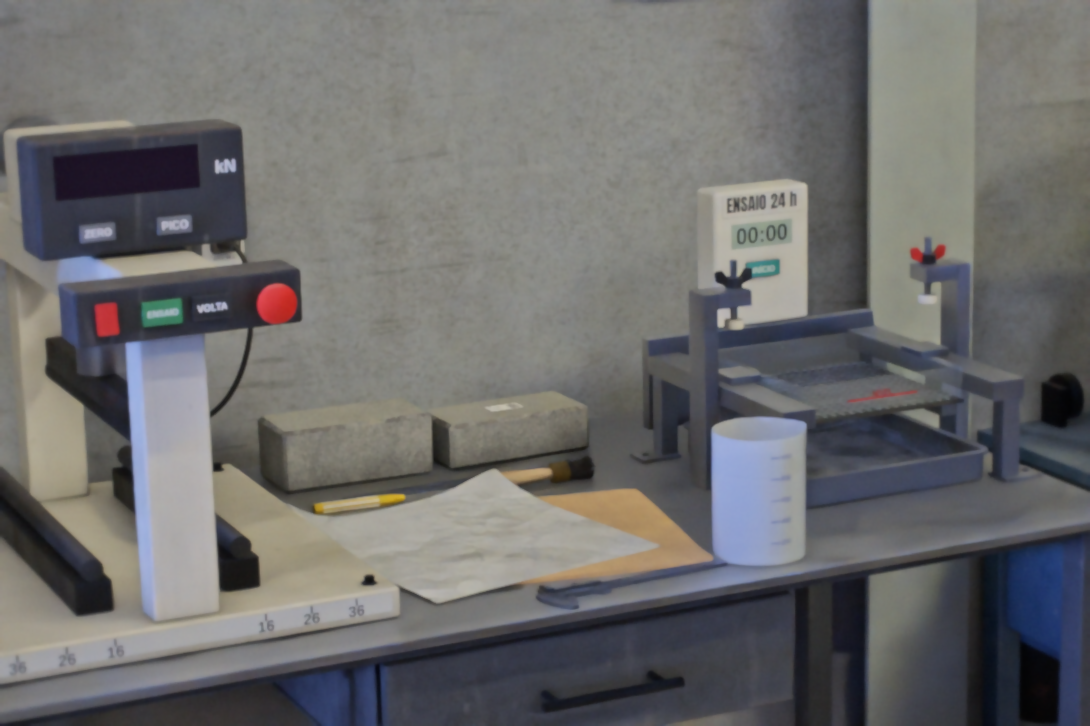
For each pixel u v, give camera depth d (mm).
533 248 3523
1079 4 3823
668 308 3631
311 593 2759
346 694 2846
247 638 2711
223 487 3161
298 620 2731
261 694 3483
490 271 3503
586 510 3139
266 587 2782
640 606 2824
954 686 3810
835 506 3145
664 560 2939
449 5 3402
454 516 3127
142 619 2689
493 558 2963
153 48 3245
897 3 3538
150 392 2623
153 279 2552
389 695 2749
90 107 3226
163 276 2565
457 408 3406
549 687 2831
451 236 3468
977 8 3750
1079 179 3886
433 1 3391
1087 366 3961
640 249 3594
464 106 3439
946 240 3649
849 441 3420
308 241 3383
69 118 3217
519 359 3548
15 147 2824
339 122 3369
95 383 2866
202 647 2691
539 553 2977
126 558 2893
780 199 3410
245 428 3398
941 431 3315
